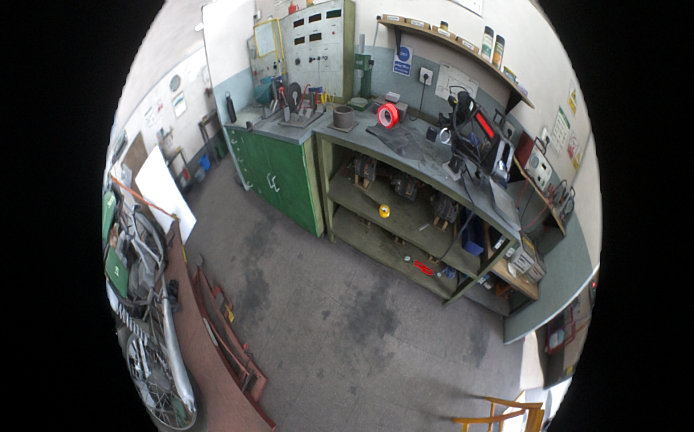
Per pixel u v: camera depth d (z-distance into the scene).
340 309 1.129
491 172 0.309
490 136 0.310
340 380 0.846
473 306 1.075
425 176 0.614
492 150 0.296
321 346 0.972
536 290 0.521
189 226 1.341
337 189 1.075
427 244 0.860
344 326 1.061
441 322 1.044
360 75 0.817
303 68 0.971
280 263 1.301
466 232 0.823
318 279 1.250
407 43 0.678
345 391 0.804
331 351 0.957
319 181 1.086
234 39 0.744
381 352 0.958
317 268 1.301
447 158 0.683
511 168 0.669
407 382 0.821
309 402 0.736
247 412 0.337
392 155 0.640
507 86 0.411
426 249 0.860
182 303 0.505
